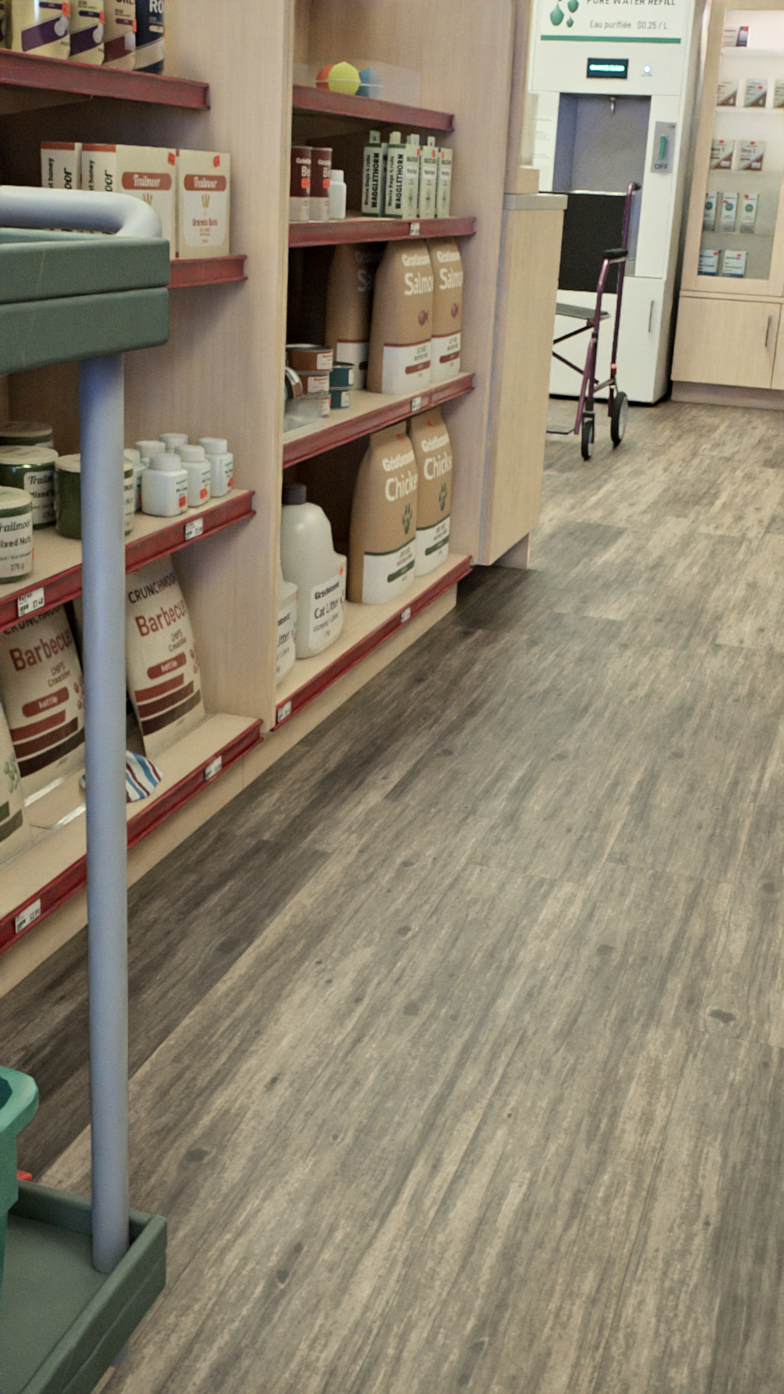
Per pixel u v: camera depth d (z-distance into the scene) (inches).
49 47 68.96
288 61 80.86
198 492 82.38
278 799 93.48
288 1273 53.36
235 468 87.75
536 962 75.53
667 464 214.44
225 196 81.76
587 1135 61.98
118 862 37.73
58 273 29.69
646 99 267.56
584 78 256.59
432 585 123.95
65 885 71.26
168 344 86.83
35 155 86.04
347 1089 64.25
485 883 83.74
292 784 95.88
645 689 117.57
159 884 81.66
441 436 127.67
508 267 128.18
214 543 89.56
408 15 123.09
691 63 253.62
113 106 83.78
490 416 132.38
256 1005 70.34
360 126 117.69
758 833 92.14
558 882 84.31
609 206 218.58
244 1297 52.12
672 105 253.50
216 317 85.45
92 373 33.79
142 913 78.41
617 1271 54.29
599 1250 55.32
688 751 105.03
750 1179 59.74
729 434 243.96
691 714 112.49
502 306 129.28
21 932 67.49
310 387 100.83
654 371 266.12
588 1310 52.34
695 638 131.67
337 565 105.20
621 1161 60.44
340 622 107.69
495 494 134.78
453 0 121.68
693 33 251.05
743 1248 55.81
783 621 138.34
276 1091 63.86
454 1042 68.16
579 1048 68.20
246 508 87.34
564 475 202.39
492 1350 50.33
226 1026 68.49
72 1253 42.15
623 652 126.64
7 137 86.26
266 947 75.63
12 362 28.60
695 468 212.46
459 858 86.65
